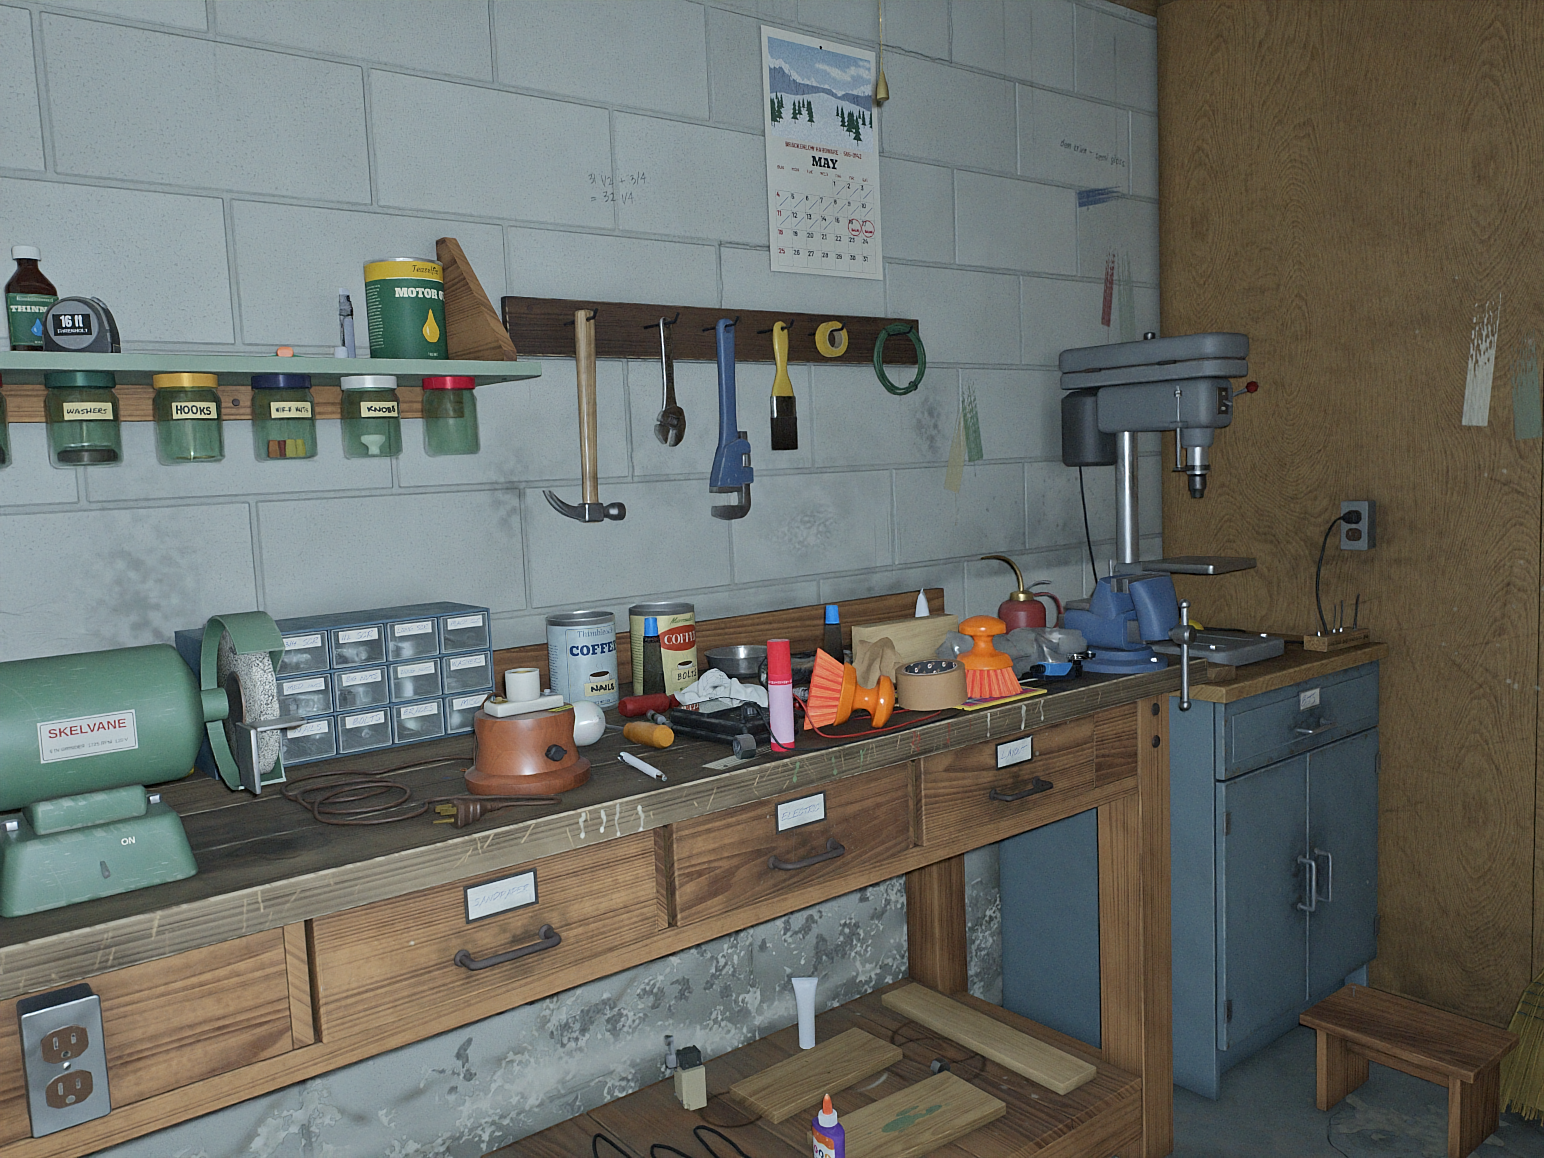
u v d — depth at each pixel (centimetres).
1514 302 233.6
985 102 251.8
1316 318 264.2
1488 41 232.8
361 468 173.7
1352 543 258.2
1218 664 225.3
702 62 206.9
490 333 167.3
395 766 148.0
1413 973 261.2
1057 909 252.5
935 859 169.6
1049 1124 191.2
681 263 206.4
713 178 209.7
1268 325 272.9
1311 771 239.8
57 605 150.7
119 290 153.2
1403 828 259.9
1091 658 189.9
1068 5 266.8
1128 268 285.2
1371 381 256.2
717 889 143.7
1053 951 254.5
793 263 221.4
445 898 122.0
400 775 145.3
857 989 241.6
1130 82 282.4
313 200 167.9
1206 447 243.8
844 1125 190.0
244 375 145.7
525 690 136.8
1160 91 288.4
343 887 112.1
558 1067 199.0
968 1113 191.9
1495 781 244.5
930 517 247.8
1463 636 246.7
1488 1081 210.2
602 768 144.5
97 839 106.2
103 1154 157.1
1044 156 264.5
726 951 219.9
